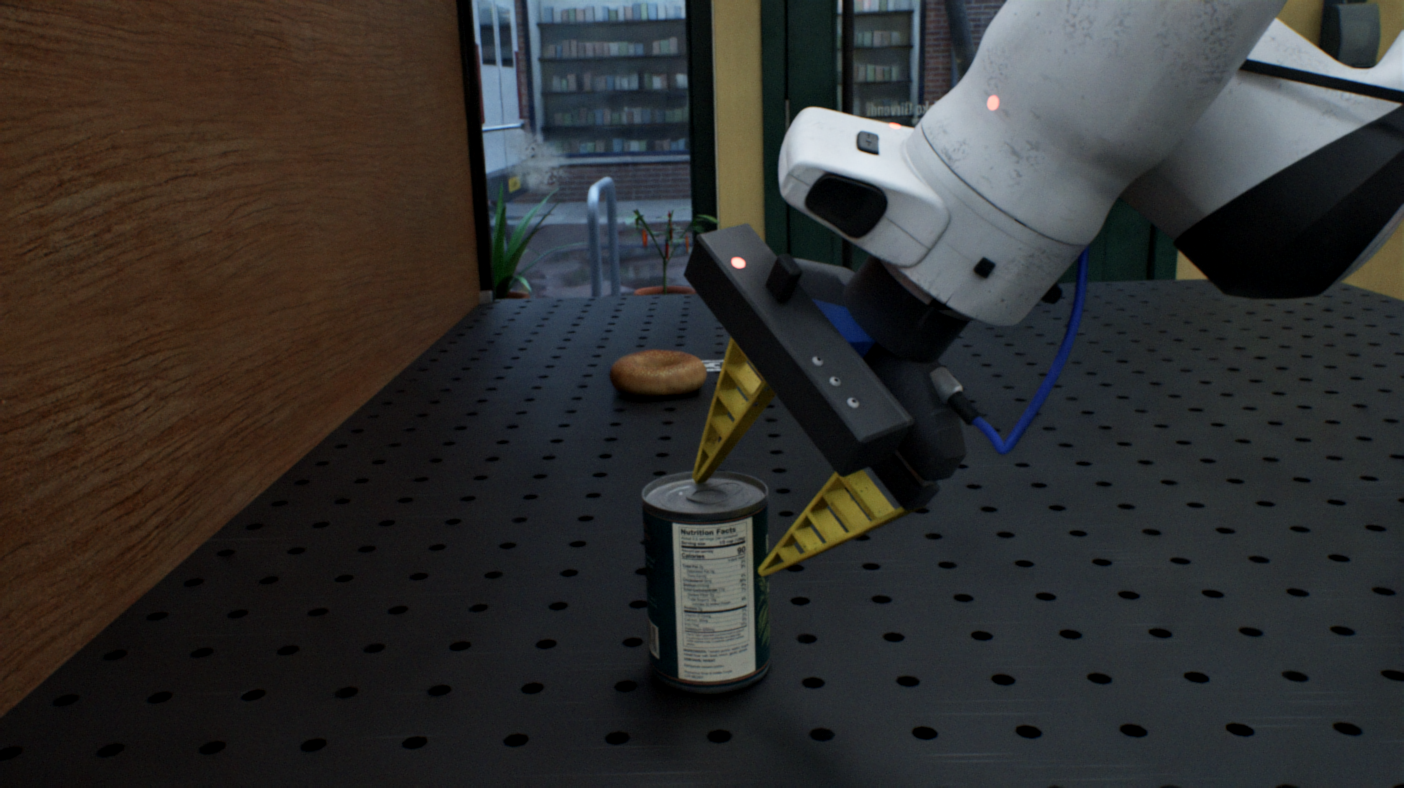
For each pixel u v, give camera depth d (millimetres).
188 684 637
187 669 654
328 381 1112
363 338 1222
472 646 669
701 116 3007
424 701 609
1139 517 833
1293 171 470
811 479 936
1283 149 472
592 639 672
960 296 476
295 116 1047
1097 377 1229
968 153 455
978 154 453
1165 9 407
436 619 705
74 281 687
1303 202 469
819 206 473
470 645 673
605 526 848
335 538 843
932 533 816
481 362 1395
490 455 1027
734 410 601
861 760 543
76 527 682
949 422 519
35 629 641
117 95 742
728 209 3040
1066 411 1106
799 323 487
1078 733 560
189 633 699
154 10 794
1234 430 1030
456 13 1701
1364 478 906
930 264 473
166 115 805
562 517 869
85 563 691
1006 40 443
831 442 468
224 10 905
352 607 726
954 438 519
